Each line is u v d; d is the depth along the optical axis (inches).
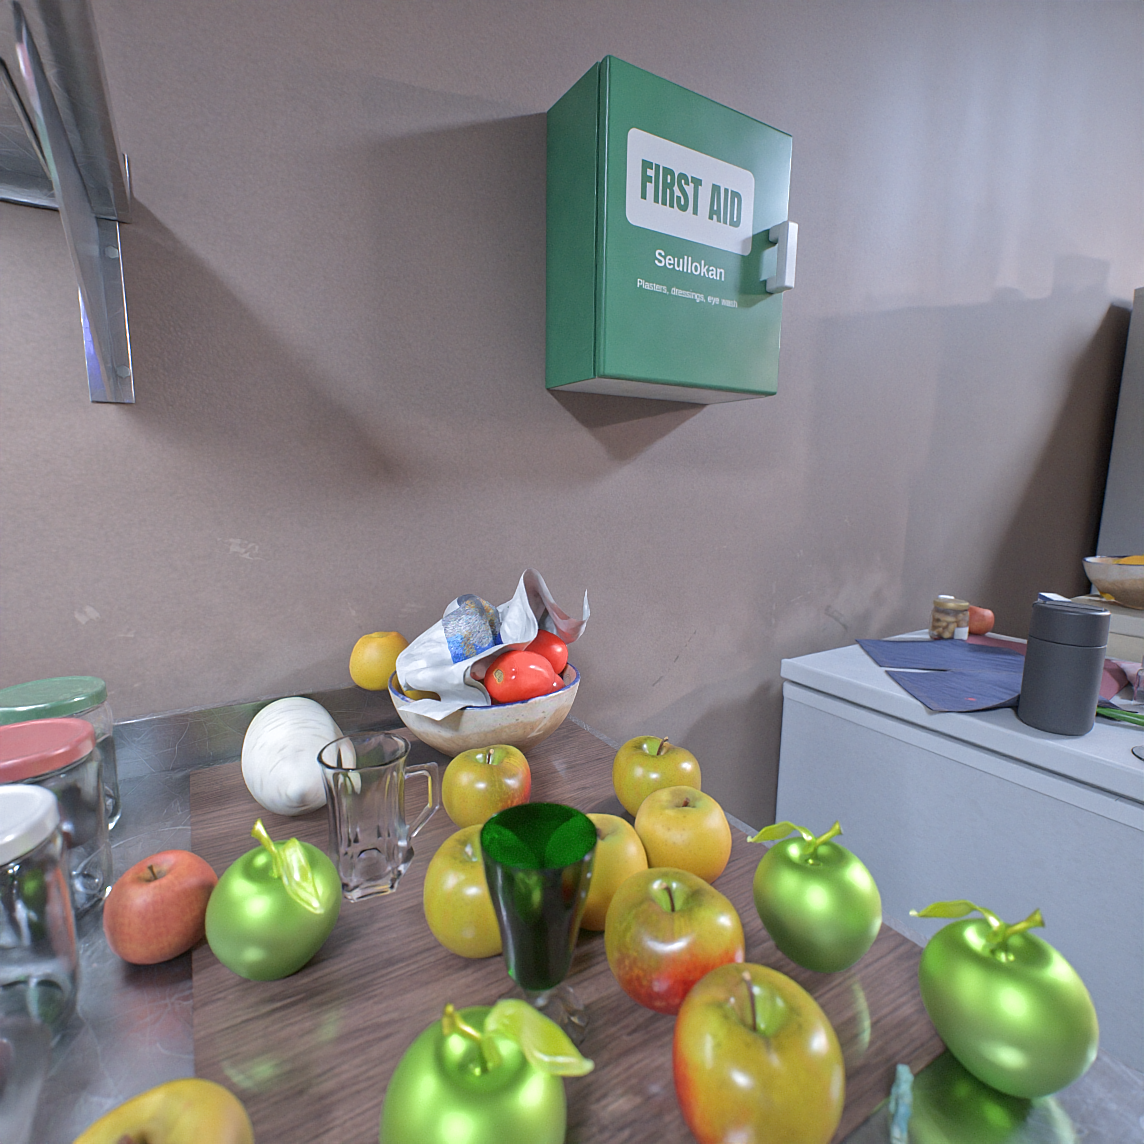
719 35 36.54
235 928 13.80
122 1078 12.54
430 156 28.96
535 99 31.23
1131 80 64.26
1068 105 58.37
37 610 23.73
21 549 23.24
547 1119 9.64
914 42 45.69
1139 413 68.35
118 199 21.43
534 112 31.30
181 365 25.05
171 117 23.80
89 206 21.00
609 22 32.76
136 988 14.72
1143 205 69.89
